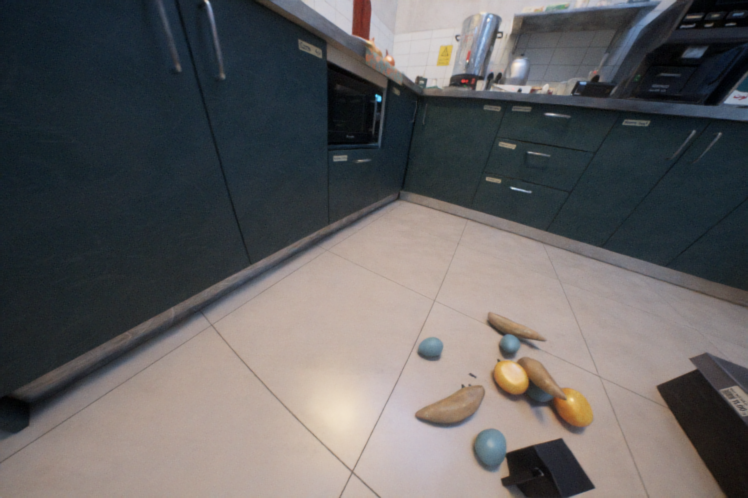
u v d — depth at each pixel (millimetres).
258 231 680
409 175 1672
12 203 252
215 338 555
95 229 339
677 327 737
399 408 454
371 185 1261
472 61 1226
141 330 498
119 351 467
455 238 1274
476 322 700
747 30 623
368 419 430
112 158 327
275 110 562
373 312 707
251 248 680
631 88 917
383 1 1398
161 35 317
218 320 609
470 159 1359
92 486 287
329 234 1152
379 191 1392
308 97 638
